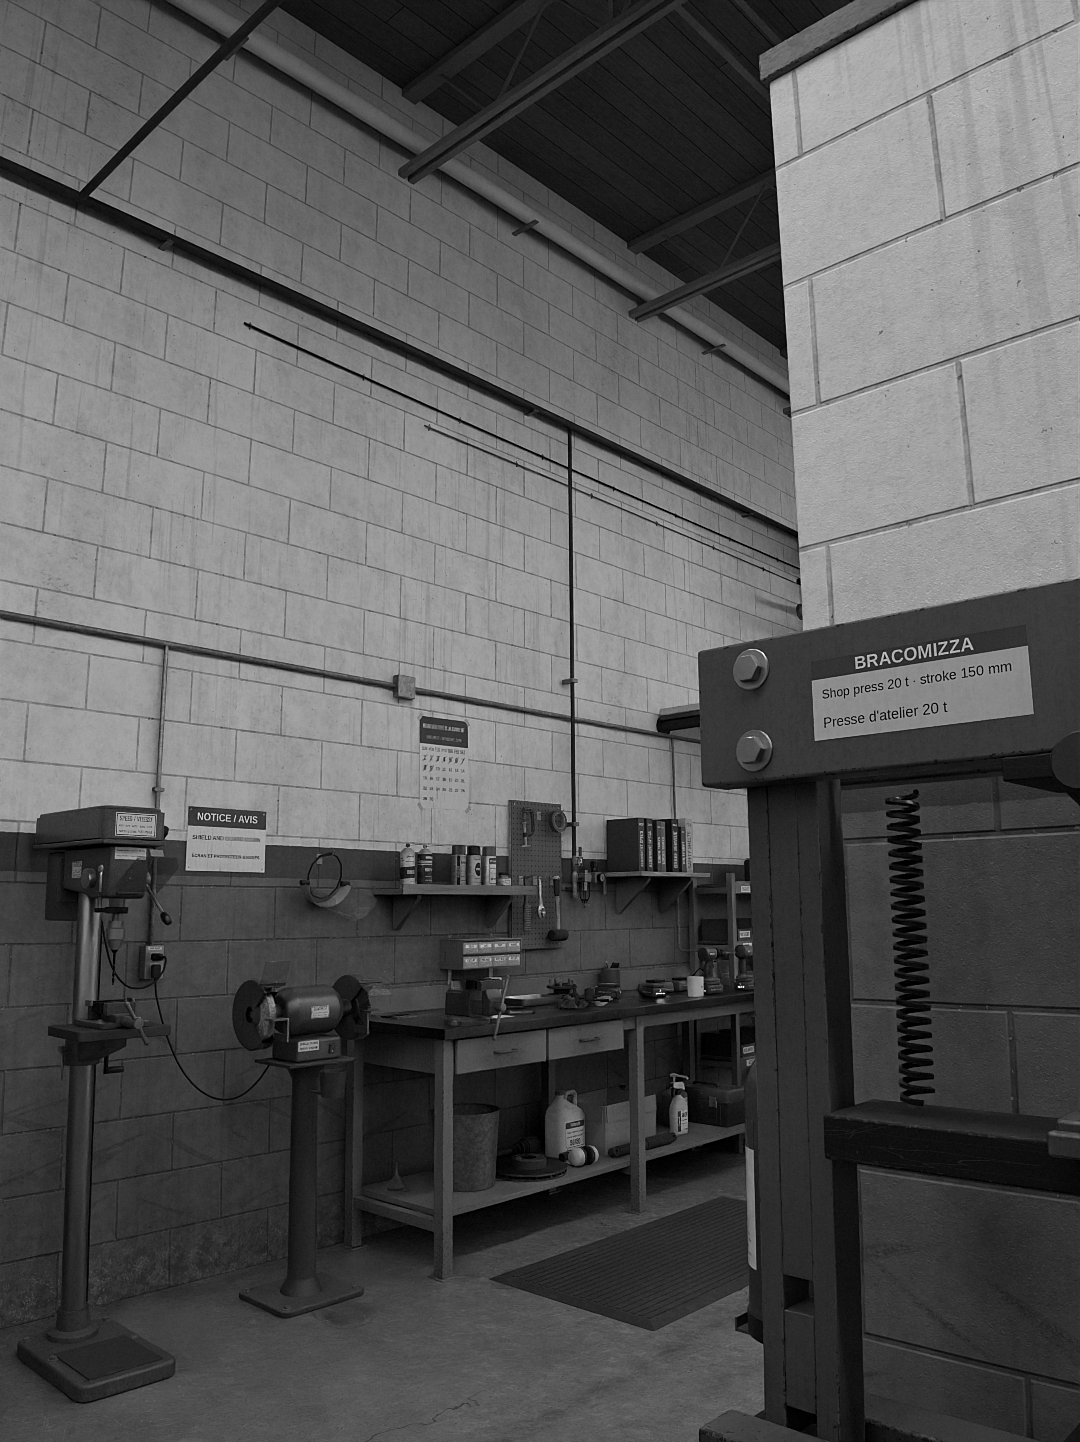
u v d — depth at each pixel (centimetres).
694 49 507.4
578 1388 291.7
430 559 507.5
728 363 737.0
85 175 398.3
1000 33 137.1
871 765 95.0
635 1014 472.9
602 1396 286.5
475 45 498.7
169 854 392.3
